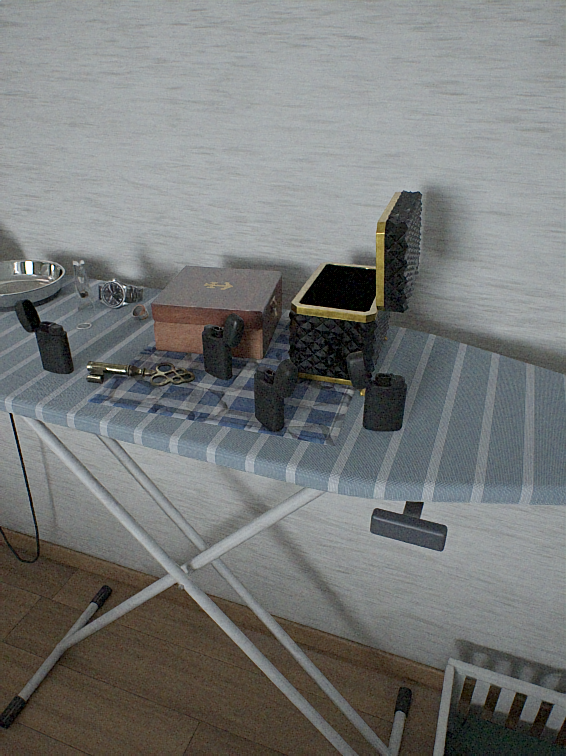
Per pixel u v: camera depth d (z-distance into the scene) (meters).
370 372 0.702
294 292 0.974
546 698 1.093
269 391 0.618
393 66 0.766
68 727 1.228
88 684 1.309
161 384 0.722
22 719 1.241
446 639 1.236
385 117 0.798
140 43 0.869
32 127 1.002
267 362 0.780
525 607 1.119
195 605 1.480
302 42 0.791
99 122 0.953
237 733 1.219
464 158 0.788
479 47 0.723
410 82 0.768
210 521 1.325
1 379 0.738
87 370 0.759
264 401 0.631
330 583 1.281
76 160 1.002
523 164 0.766
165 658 1.365
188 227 0.987
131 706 1.267
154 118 0.916
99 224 1.048
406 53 0.754
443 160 0.798
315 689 1.303
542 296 0.837
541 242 0.803
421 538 0.578
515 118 0.745
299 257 0.941
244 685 1.310
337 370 0.700
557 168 0.755
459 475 0.582
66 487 1.457
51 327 0.720
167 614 1.469
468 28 0.718
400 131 0.800
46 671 1.316
